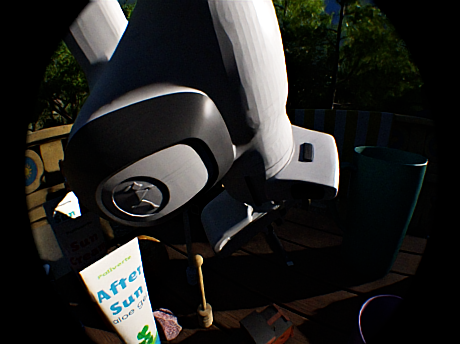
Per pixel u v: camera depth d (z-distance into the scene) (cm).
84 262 18.8
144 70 8.9
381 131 91.6
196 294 28.5
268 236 41.6
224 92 10.4
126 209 11.1
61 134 64.8
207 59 9.2
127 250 14.8
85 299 25.9
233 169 15.7
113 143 8.8
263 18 9.2
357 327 13.4
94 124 8.8
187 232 27.4
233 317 24.9
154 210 11.8
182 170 10.7
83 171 9.0
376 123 92.1
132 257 15.2
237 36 8.9
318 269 32.1
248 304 26.8
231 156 12.9
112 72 9.0
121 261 14.3
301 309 25.4
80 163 8.9
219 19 8.2
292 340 21.5
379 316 15.9
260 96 11.2
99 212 10.7
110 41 15.0
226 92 10.4
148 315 16.4
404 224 24.8
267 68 10.6
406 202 23.4
